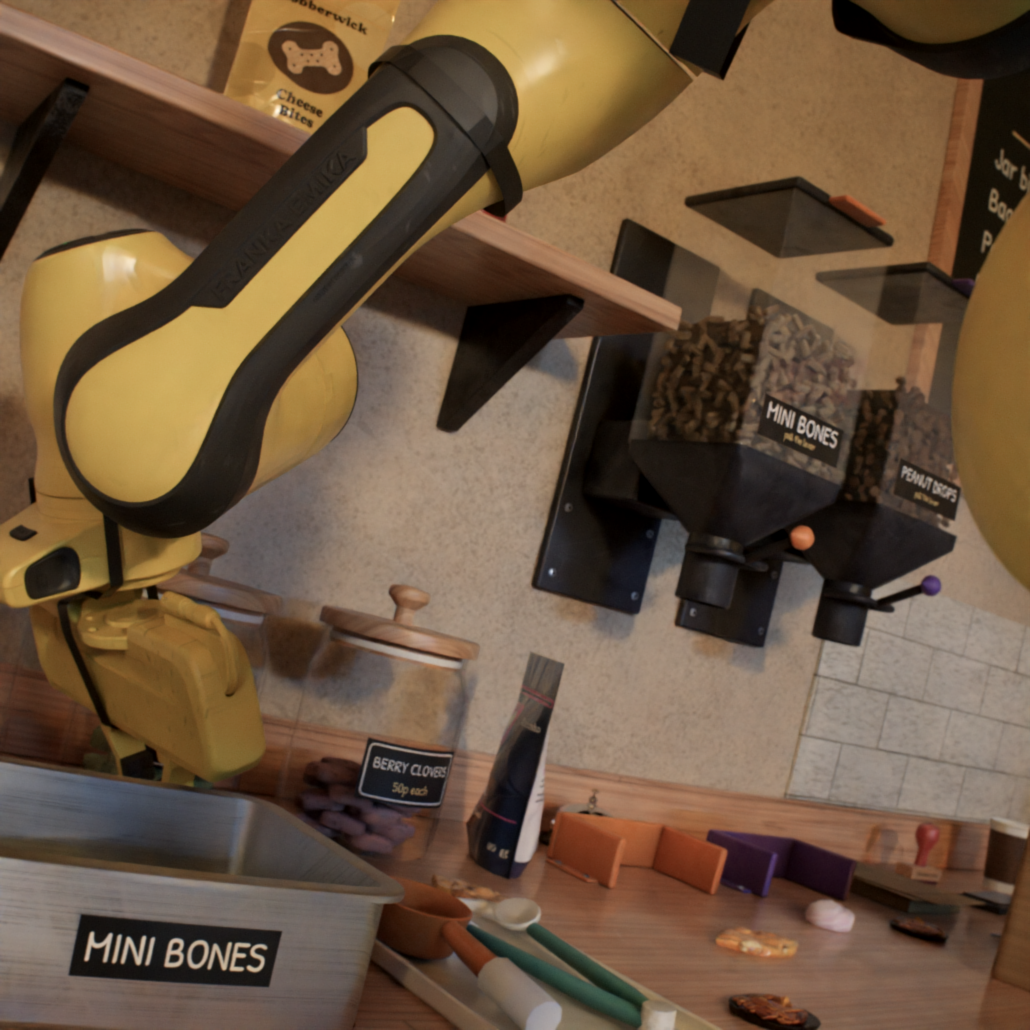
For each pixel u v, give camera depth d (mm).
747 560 1061
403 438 1103
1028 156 1641
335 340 602
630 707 1284
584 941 804
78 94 756
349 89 926
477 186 478
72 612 666
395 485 1102
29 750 907
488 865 958
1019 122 1624
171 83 763
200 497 498
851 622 1190
